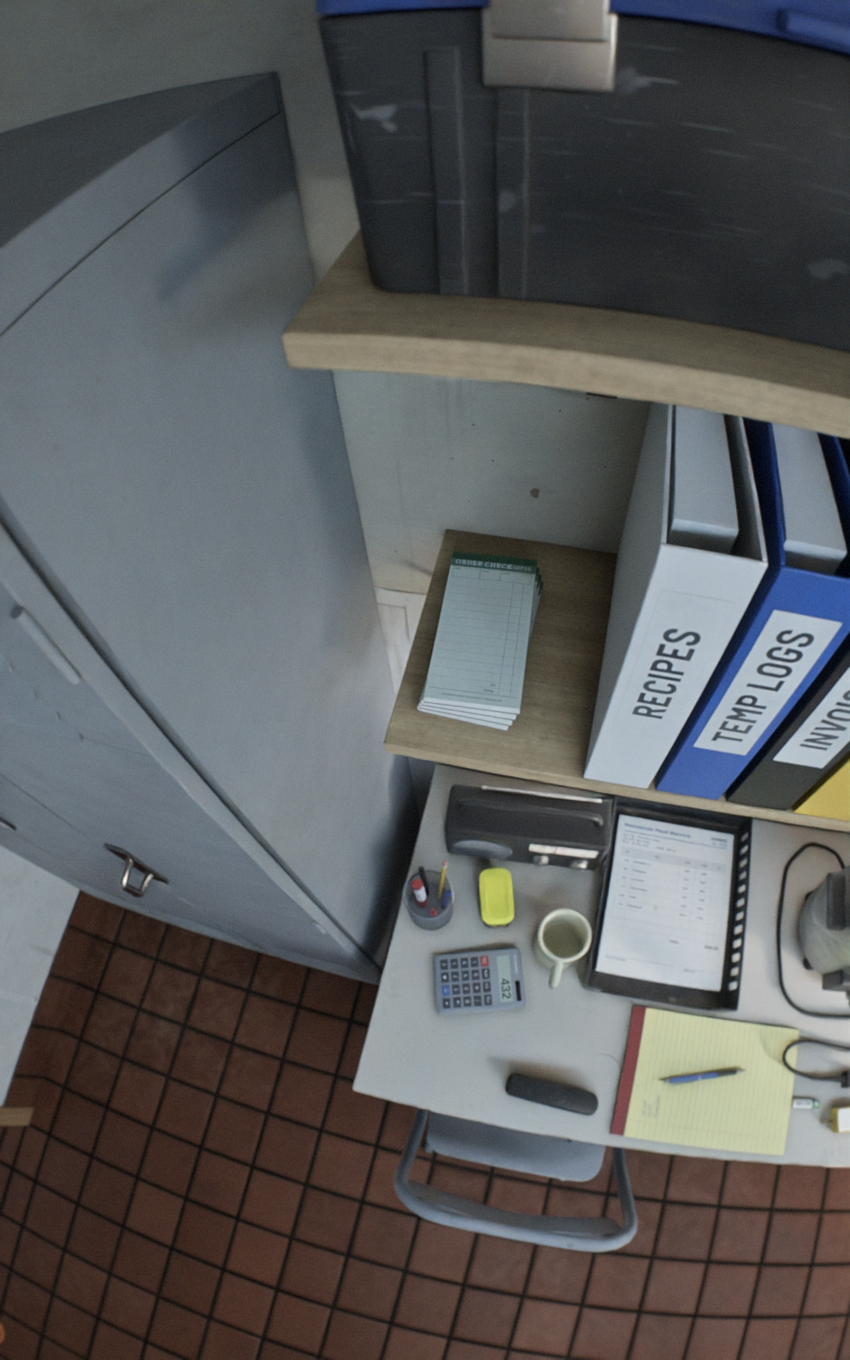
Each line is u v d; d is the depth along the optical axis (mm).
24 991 1545
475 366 265
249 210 384
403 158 223
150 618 381
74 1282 1292
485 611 635
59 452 279
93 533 316
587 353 248
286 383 499
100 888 1430
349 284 293
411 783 1374
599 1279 1270
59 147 312
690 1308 1193
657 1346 1148
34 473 266
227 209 360
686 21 266
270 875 664
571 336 255
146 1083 1609
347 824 915
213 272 365
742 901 1077
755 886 1088
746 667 390
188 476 393
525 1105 939
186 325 353
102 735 412
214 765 495
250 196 380
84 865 1113
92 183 248
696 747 486
